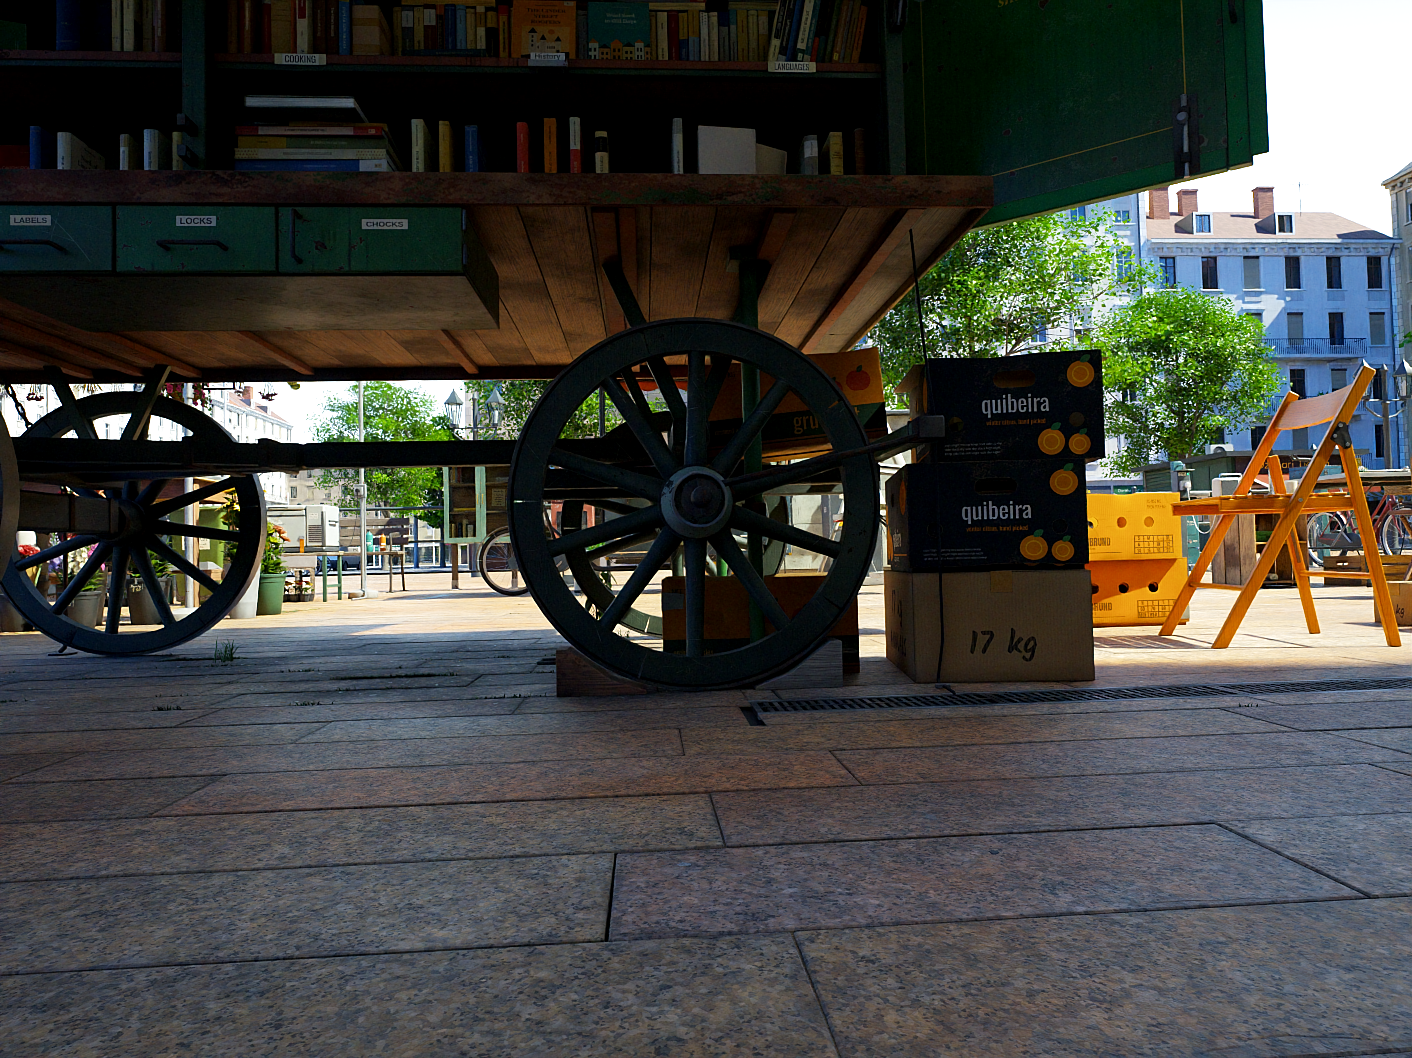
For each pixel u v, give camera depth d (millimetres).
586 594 3293
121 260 1746
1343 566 6107
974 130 2195
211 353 3093
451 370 3407
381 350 3111
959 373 2078
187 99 1906
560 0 2163
